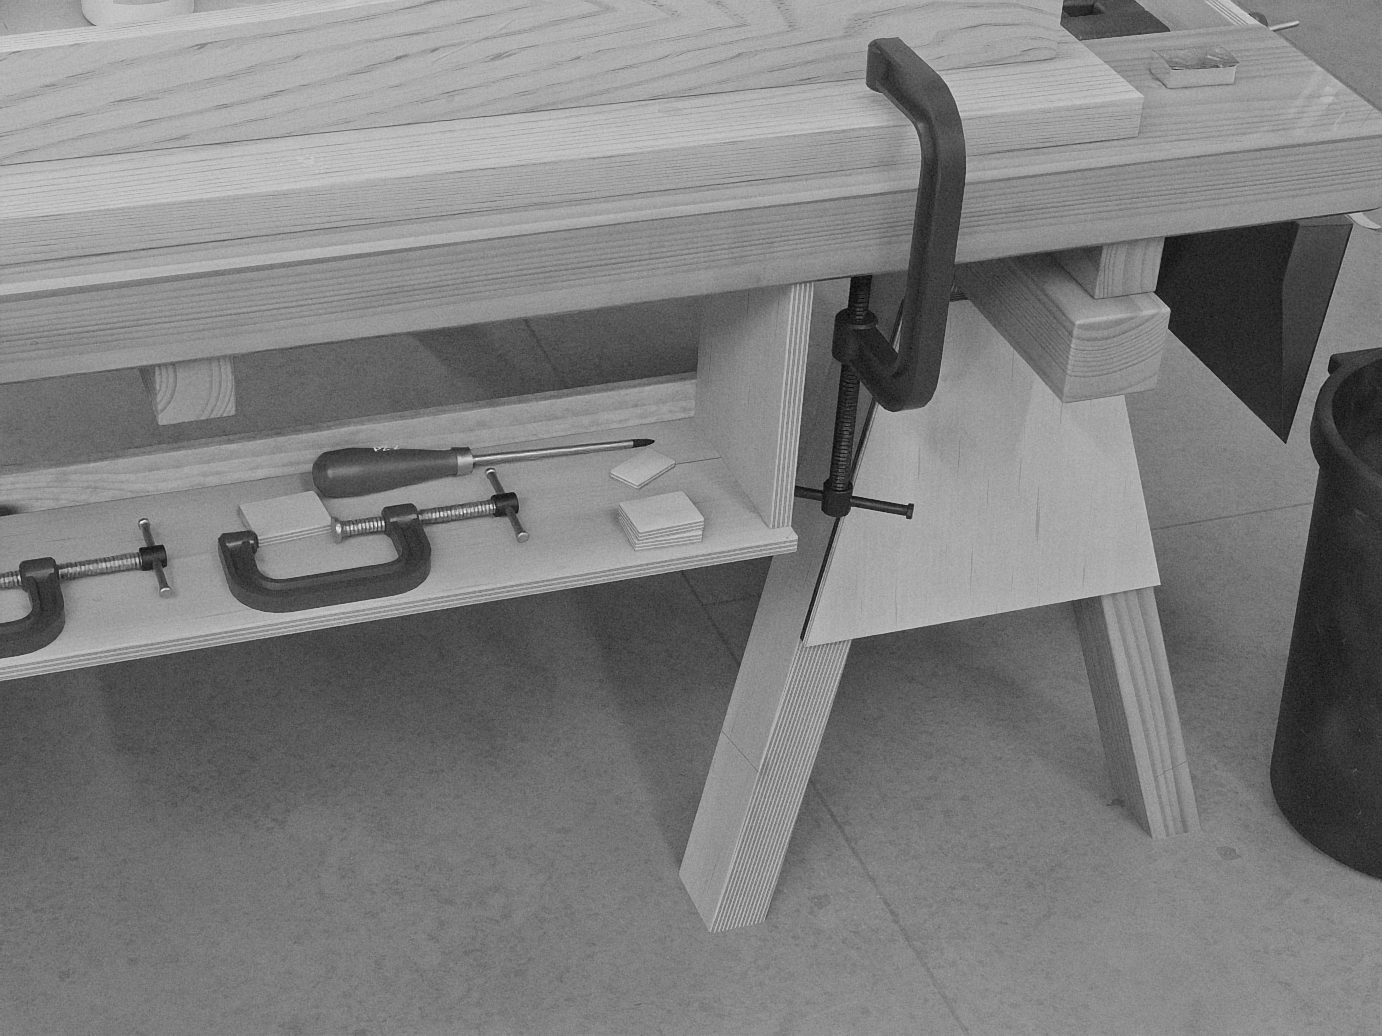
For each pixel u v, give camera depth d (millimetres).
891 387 1622
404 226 1465
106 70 1429
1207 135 1629
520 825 2047
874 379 1644
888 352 1631
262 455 1676
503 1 1490
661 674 2223
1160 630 1992
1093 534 1916
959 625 2308
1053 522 1898
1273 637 2320
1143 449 2577
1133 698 2009
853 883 2013
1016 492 1876
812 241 1547
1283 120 1655
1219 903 2017
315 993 1880
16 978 1875
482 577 1608
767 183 1537
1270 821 2104
